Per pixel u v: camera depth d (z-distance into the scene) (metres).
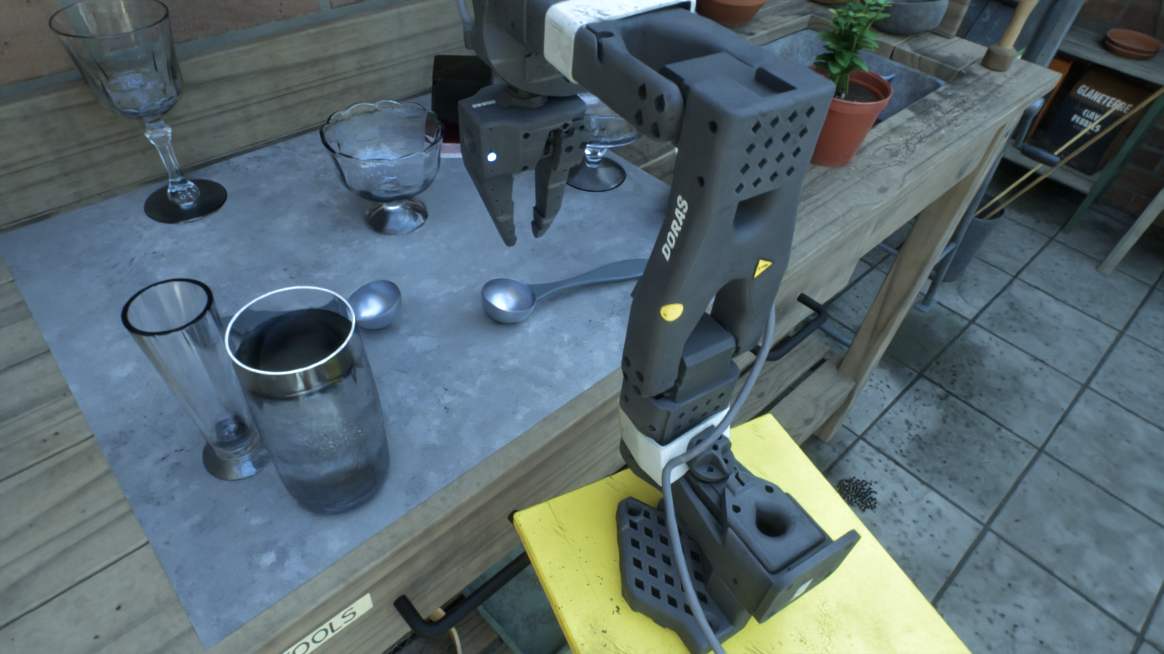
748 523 0.306
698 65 0.243
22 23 0.552
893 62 1.001
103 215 0.609
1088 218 2.300
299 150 0.703
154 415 0.459
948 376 1.737
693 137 0.226
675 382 0.310
